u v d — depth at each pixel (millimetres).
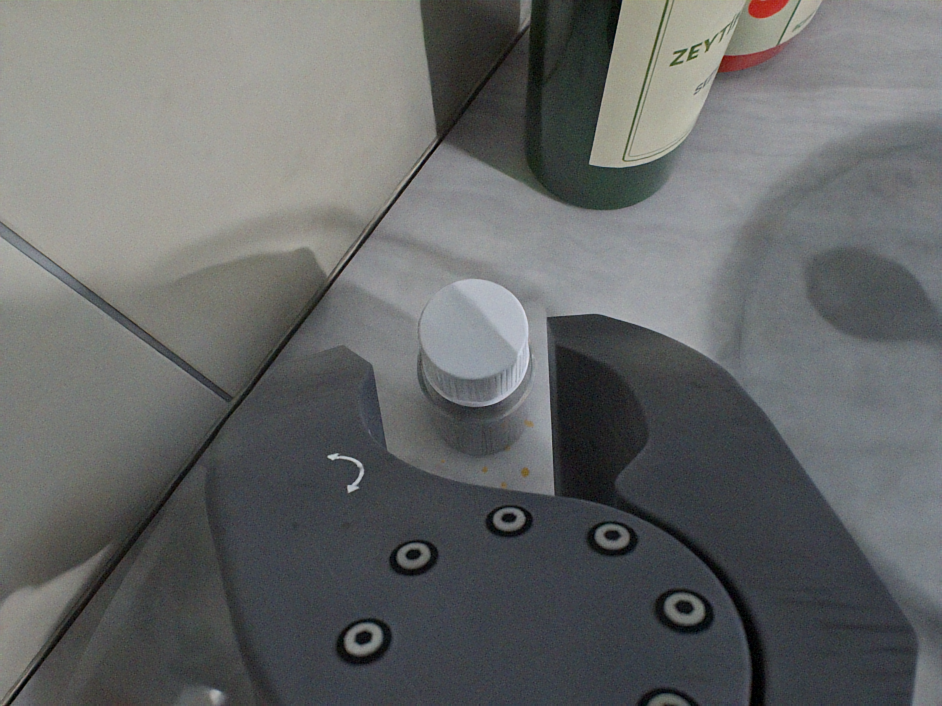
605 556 79
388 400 279
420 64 268
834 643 66
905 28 322
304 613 76
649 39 205
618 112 237
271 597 78
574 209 301
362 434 107
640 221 298
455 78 300
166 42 162
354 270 297
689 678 65
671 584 75
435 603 75
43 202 156
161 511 270
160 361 225
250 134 204
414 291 293
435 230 301
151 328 212
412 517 88
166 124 175
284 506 93
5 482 193
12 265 158
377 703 65
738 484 88
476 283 198
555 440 162
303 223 256
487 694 65
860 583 72
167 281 207
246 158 208
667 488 88
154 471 258
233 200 214
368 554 83
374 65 241
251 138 205
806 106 311
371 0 220
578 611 73
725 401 105
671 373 115
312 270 281
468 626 72
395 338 287
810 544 78
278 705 66
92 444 217
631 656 67
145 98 165
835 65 317
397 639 72
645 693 63
